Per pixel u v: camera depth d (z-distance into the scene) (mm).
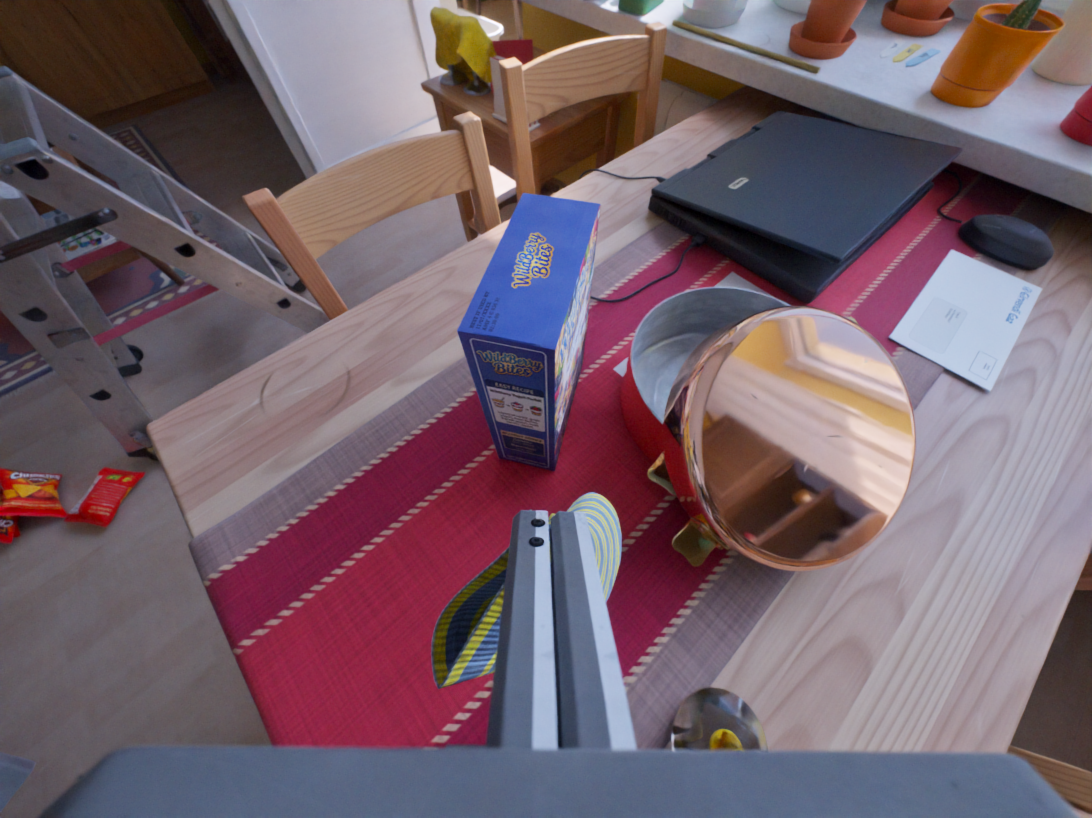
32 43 1904
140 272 1633
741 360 299
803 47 661
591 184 634
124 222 827
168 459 408
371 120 1816
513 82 646
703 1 725
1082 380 437
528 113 696
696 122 724
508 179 1929
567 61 675
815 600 334
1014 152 528
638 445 395
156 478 1190
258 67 1465
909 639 319
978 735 289
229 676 939
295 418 430
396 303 512
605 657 60
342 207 526
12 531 1069
